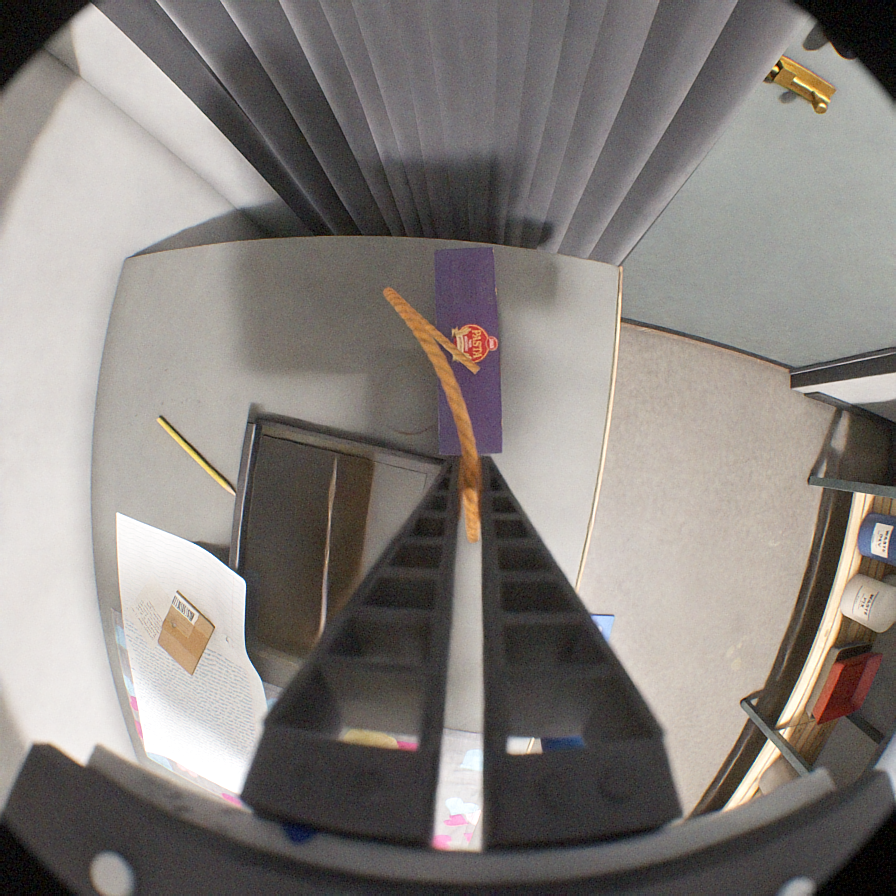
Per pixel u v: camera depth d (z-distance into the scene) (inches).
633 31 5.73
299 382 14.55
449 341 8.46
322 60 8.36
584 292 13.29
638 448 47.09
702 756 47.22
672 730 47.76
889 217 10.13
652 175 12.45
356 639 2.61
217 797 16.60
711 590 46.56
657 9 4.83
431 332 8.17
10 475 10.84
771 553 45.22
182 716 16.21
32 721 9.84
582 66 7.73
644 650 47.94
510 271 13.54
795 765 28.01
